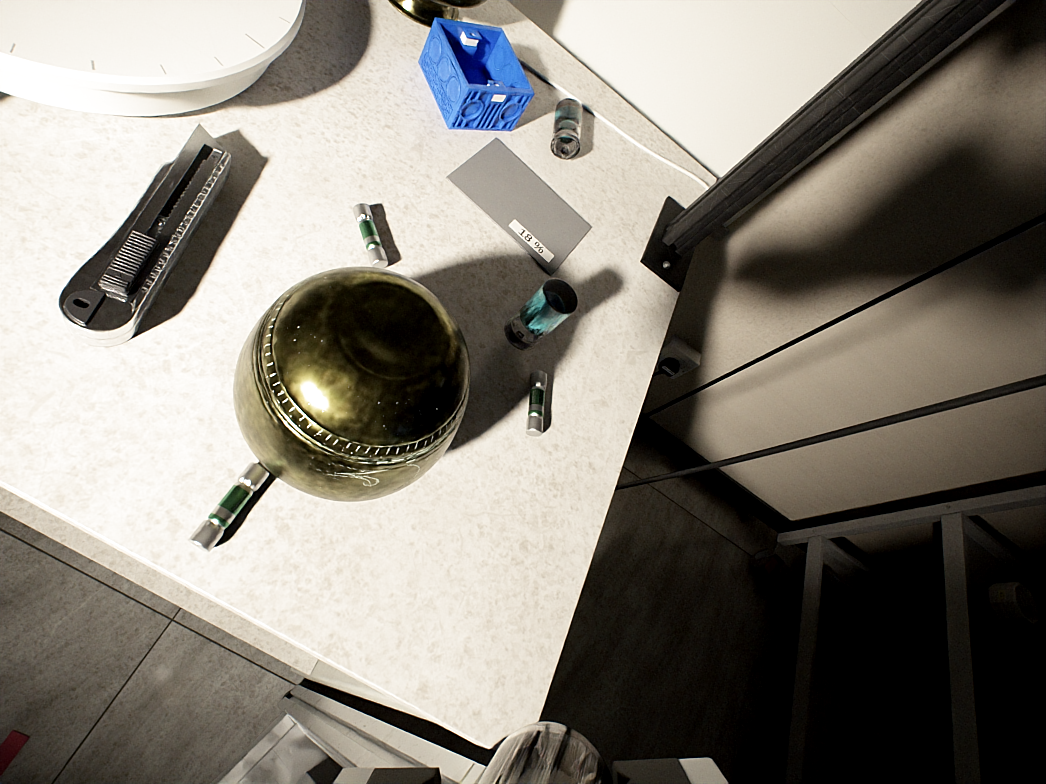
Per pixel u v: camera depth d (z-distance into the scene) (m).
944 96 0.713
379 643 0.334
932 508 1.147
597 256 0.553
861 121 0.770
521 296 0.488
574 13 0.734
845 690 1.224
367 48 0.519
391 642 0.337
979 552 1.118
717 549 1.477
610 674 1.208
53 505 0.289
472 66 0.568
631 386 0.507
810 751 1.121
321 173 0.442
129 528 0.300
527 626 0.378
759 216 0.930
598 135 0.633
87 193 0.356
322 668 0.731
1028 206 0.767
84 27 0.339
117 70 0.338
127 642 0.867
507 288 0.484
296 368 0.253
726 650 1.368
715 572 1.444
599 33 0.741
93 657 0.843
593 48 0.758
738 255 1.000
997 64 0.670
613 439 0.474
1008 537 1.264
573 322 0.505
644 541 1.380
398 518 0.367
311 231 0.418
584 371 0.488
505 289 0.483
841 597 1.257
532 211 0.533
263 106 0.442
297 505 0.342
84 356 0.321
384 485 0.295
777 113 0.729
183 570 0.304
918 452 1.181
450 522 0.382
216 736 0.873
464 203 0.500
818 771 1.112
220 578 0.310
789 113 0.723
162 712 0.855
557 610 0.393
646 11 0.701
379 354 0.266
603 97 0.667
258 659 0.935
